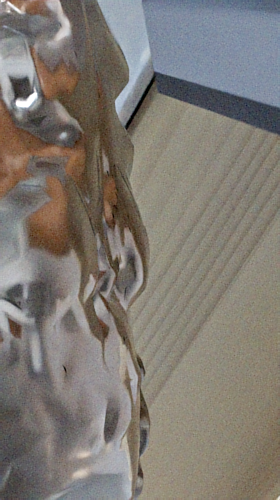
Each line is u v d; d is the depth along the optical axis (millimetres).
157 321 343
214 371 327
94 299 183
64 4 183
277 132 70
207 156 328
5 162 169
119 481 197
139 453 230
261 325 314
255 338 316
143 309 347
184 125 334
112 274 189
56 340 167
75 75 181
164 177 340
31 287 162
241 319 319
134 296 205
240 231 319
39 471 165
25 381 160
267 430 313
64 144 181
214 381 327
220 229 324
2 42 168
